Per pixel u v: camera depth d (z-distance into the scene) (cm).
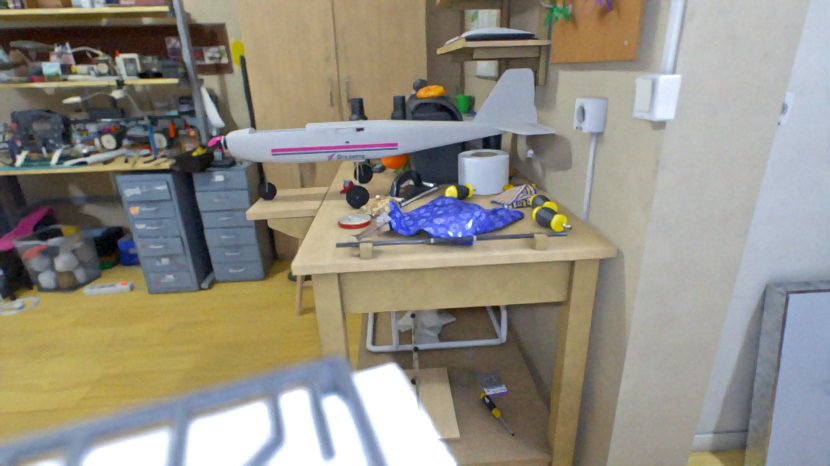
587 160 103.2
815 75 96.4
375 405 33.0
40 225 267.4
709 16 67.2
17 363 188.6
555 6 100.1
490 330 169.1
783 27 68.5
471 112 231.5
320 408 28.5
